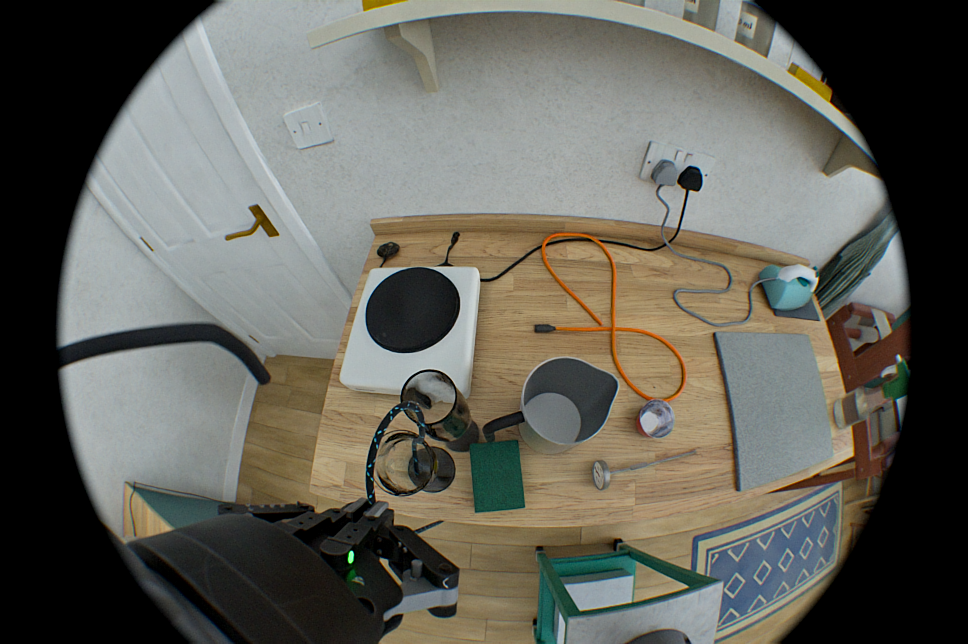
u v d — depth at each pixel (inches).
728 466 15.17
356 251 29.67
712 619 13.07
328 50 11.59
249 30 8.33
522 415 13.24
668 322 20.52
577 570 33.18
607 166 19.13
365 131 17.62
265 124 15.62
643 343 19.91
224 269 32.42
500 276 23.02
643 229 23.12
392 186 22.31
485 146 18.88
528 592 38.35
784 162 13.56
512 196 22.82
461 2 6.25
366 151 19.19
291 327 47.67
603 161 18.82
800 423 14.87
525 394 15.61
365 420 18.69
